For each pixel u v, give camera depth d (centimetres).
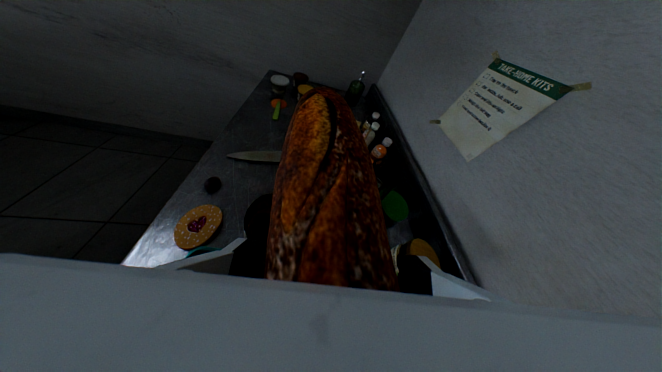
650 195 18.2
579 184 22.7
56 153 94.3
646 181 18.6
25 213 74.7
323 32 77.5
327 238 6.6
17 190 79.0
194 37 76.7
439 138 46.1
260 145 47.8
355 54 84.7
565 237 22.8
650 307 16.9
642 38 20.8
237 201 35.1
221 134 46.3
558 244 23.2
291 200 7.8
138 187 94.8
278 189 8.8
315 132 10.0
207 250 24.2
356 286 6.0
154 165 105.8
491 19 40.0
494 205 31.0
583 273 20.9
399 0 70.5
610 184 20.6
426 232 38.9
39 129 100.2
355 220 7.4
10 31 72.4
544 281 23.6
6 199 75.9
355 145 10.1
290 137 10.4
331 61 86.6
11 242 67.9
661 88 19.0
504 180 30.5
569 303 21.3
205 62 84.4
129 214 85.3
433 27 59.8
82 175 90.8
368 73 91.8
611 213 20.1
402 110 65.8
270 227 8.1
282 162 9.8
